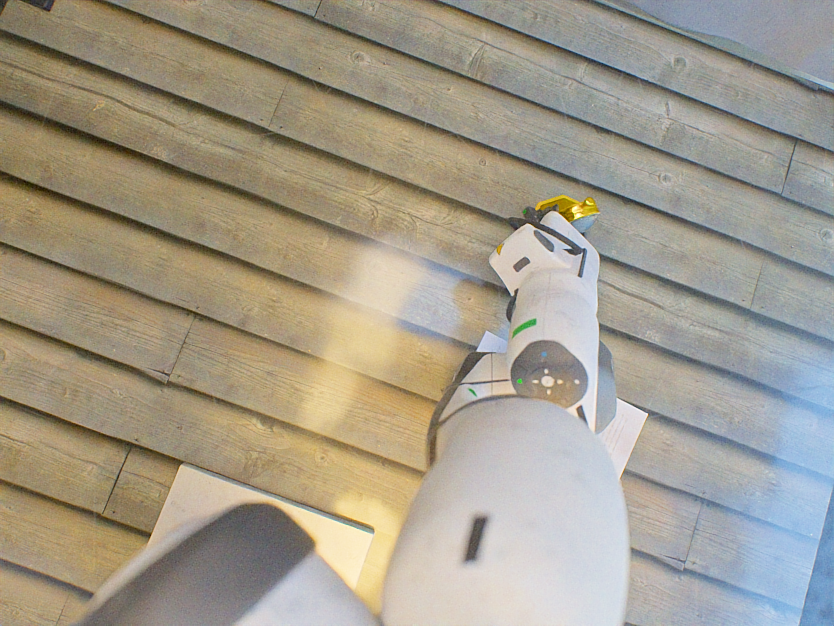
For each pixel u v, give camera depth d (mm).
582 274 454
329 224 691
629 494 677
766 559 679
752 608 671
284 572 160
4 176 672
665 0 719
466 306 691
